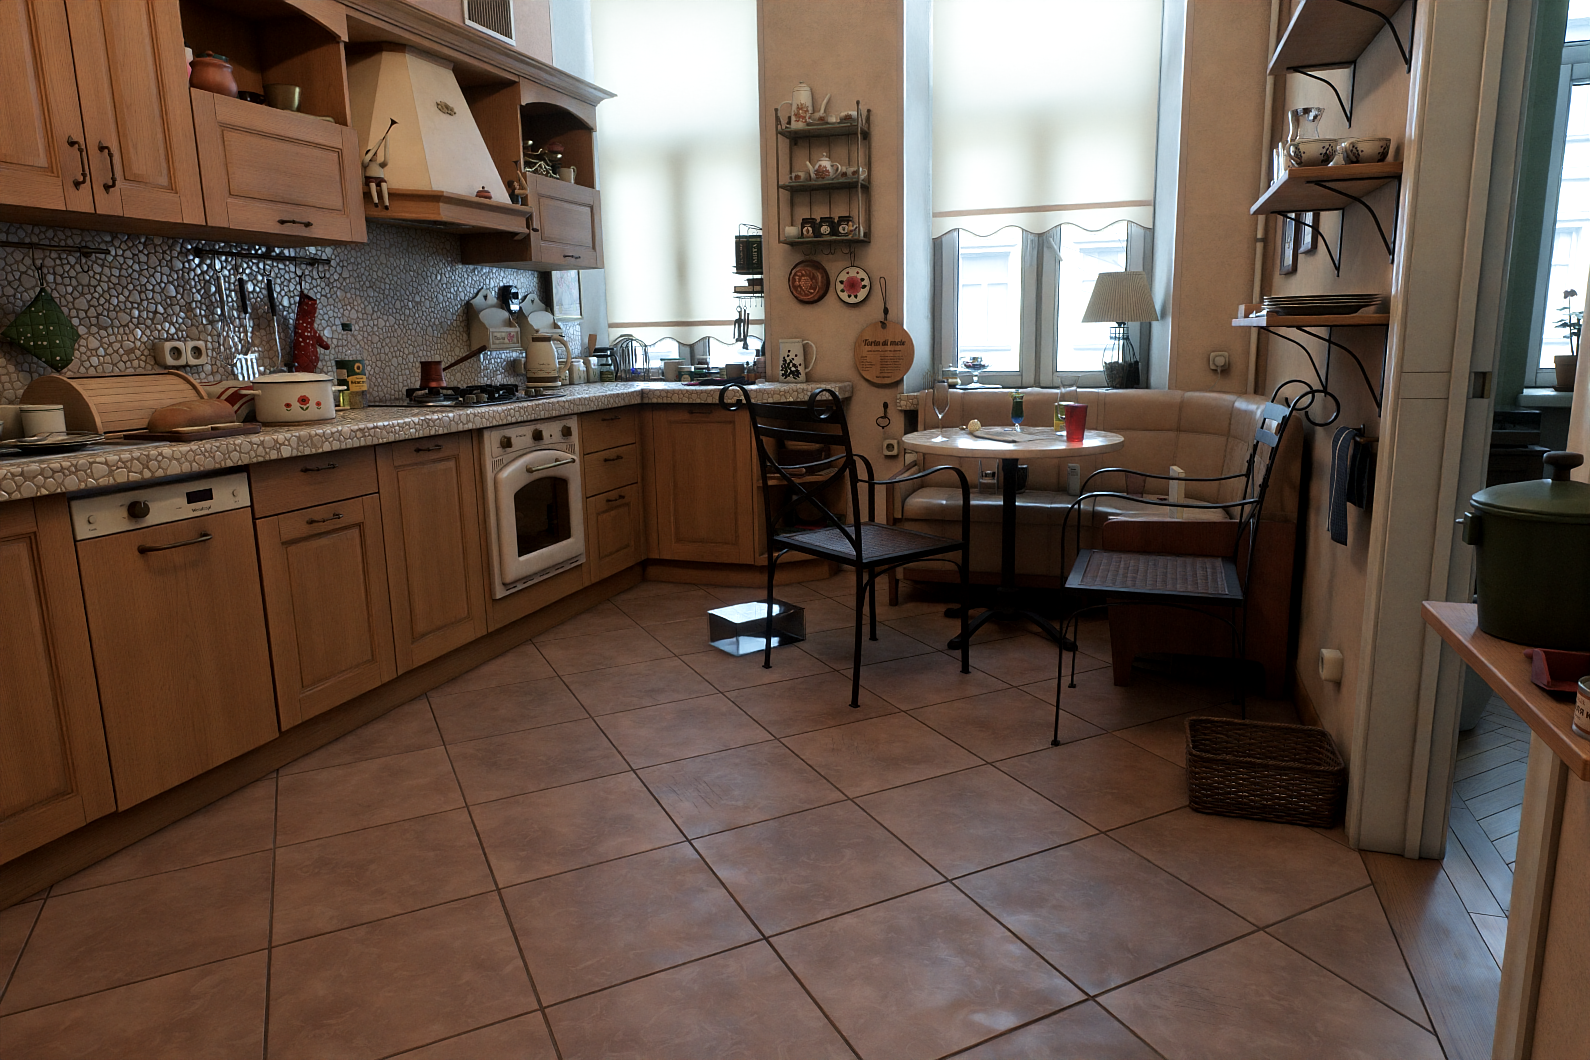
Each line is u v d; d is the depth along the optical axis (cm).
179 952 186.9
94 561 212.4
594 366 500.0
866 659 346.2
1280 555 293.5
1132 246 445.1
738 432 430.5
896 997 170.4
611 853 219.7
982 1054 156.6
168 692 230.1
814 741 277.7
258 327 319.1
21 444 211.5
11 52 215.6
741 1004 169.4
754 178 486.5
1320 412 281.1
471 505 332.7
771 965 179.7
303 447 259.4
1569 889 115.1
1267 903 196.0
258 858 220.4
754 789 249.2
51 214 233.4
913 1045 158.9
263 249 319.8
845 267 449.1
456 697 317.2
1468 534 103.4
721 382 446.7
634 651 360.0
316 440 263.3
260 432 255.5
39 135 221.9
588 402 393.9
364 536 287.0
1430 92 186.5
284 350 329.2
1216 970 175.9
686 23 483.0
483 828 232.0
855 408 459.6
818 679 327.2
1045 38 434.4
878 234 441.8
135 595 221.5
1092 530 380.9
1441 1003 166.3
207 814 241.5
